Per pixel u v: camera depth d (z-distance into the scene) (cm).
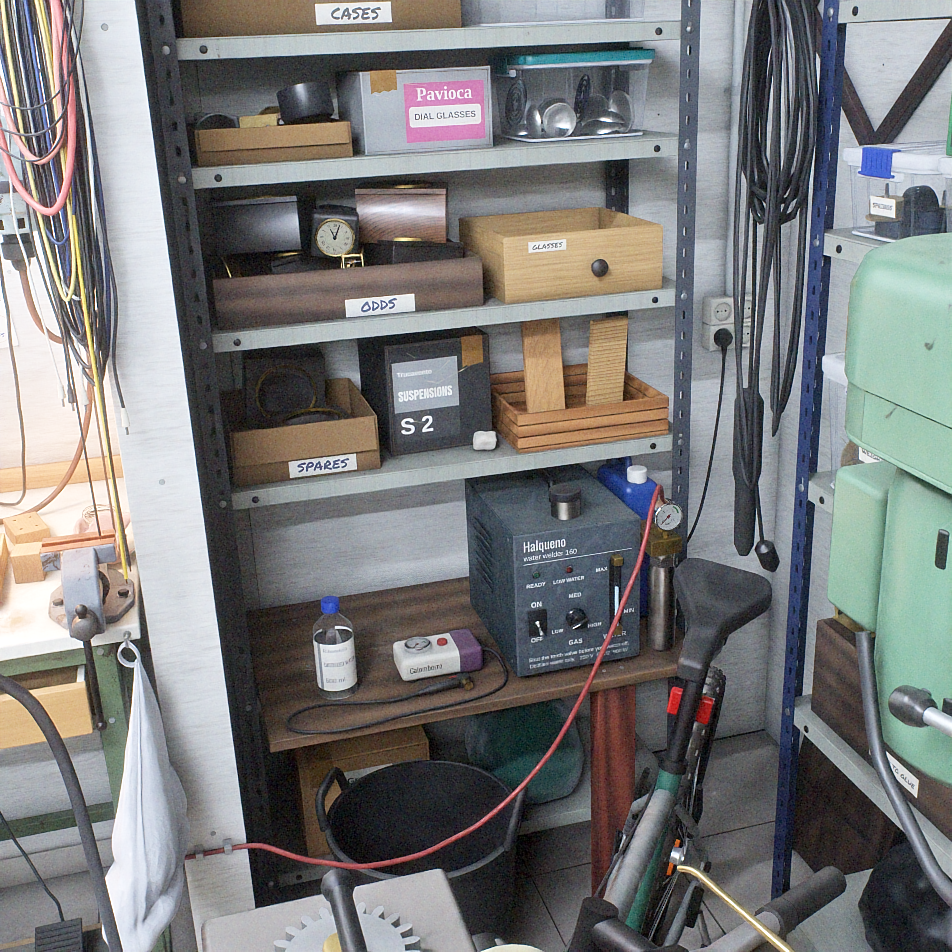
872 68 215.8
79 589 156.9
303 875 228.9
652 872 161.2
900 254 43.6
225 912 189.7
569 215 231.3
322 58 213.1
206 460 195.8
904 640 47.5
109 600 170.9
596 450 216.0
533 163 194.9
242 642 208.6
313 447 202.6
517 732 241.3
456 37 184.8
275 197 190.9
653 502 196.1
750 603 156.2
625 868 133.2
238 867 187.5
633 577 193.1
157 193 150.7
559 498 204.7
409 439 214.0
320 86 187.4
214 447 195.5
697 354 254.4
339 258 197.0
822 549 255.7
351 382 226.6
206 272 219.9
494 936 58.8
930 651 46.3
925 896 186.3
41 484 221.9
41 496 217.7
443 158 190.5
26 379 217.2
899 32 206.9
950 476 40.9
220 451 196.0
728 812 263.8
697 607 153.8
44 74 140.7
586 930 107.1
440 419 214.7
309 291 194.0
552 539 202.0
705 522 269.3
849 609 54.7
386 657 221.3
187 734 177.2
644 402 216.3
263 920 46.8
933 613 45.7
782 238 250.9
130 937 155.0
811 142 163.3
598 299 206.2
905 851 196.4
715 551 272.7
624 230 204.6
